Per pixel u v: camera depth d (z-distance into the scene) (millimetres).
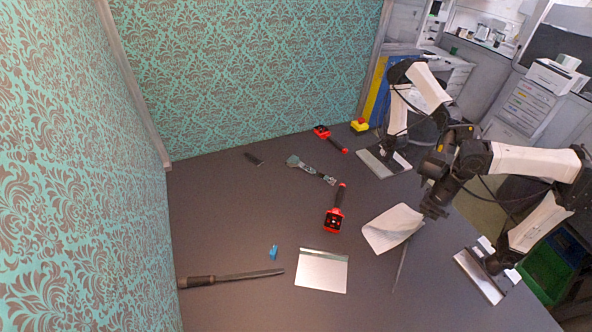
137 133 656
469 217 1713
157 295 455
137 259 419
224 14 646
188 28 634
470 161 444
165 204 765
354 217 789
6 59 177
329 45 862
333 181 903
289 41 791
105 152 408
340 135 1130
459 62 2272
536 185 1469
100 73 457
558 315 903
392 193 872
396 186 899
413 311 576
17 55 194
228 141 1006
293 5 703
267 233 735
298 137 1104
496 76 2182
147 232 519
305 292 610
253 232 735
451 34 2477
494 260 600
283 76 885
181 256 667
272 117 1009
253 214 784
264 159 983
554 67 1562
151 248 512
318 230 749
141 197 548
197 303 578
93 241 292
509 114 1899
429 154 518
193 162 957
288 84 921
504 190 1756
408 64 686
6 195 160
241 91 861
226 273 639
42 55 245
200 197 827
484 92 2372
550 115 1633
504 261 553
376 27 875
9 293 136
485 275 627
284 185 882
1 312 123
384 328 548
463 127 603
